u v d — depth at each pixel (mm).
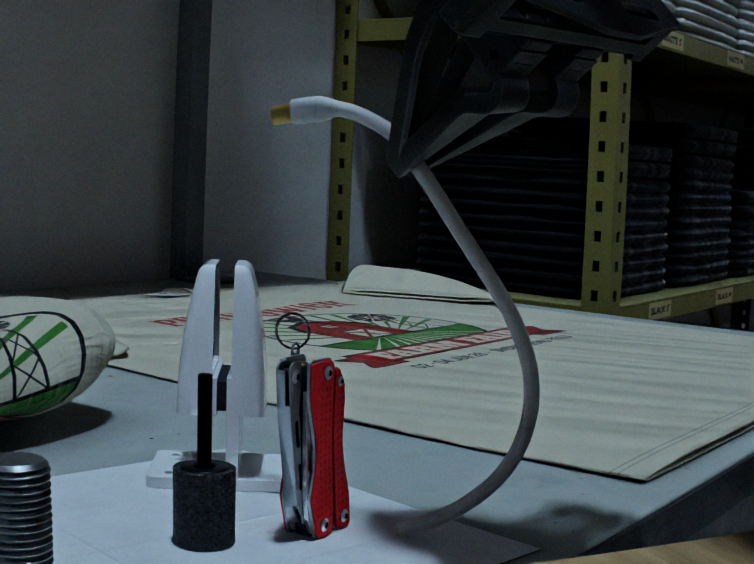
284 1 1596
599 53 452
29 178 1286
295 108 506
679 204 1727
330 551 463
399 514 516
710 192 1817
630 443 647
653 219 1655
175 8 1436
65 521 480
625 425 692
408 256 1893
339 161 1695
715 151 1806
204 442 458
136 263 1431
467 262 1641
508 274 1595
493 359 911
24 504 333
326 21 1672
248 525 491
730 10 1831
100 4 1339
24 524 333
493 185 1607
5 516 332
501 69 413
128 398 735
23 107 1268
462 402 747
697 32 1726
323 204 1709
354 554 460
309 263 1697
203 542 453
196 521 452
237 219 1568
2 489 333
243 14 1535
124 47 1377
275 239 1633
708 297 1746
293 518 476
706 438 654
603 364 904
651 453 622
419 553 464
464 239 471
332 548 466
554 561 353
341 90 1683
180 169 1413
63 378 613
